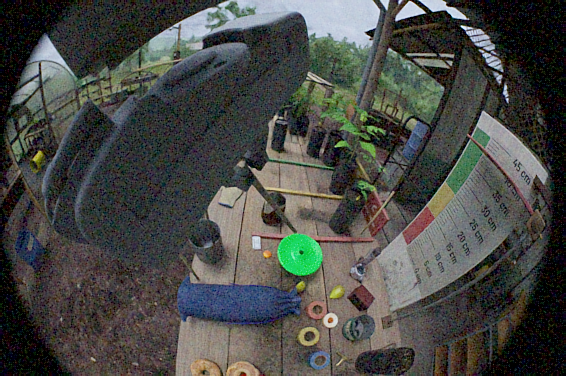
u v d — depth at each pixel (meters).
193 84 0.054
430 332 0.828
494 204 0.163
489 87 0.715
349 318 0.437
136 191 0.059
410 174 1.935
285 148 1.127
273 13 0.073
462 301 0.992
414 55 2.150
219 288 0.398
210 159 0.089
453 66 0.851
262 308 0.377
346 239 0.659
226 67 0.055
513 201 0.103
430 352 0.650
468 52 0.587
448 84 1.028
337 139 0.955
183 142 0.072
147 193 0.064
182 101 0.055
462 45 0.574
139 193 0.061
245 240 0.612
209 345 0.328
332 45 9.954
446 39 0.897
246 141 0.109
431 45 1.356
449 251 0.289
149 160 0.060
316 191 0.868
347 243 0.664
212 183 0.098
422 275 0.365
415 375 0.510
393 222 1.918
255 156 0.152
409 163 1.895
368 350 0.342
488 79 0.680
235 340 0.356
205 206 0.101
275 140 1.036
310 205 0.791
